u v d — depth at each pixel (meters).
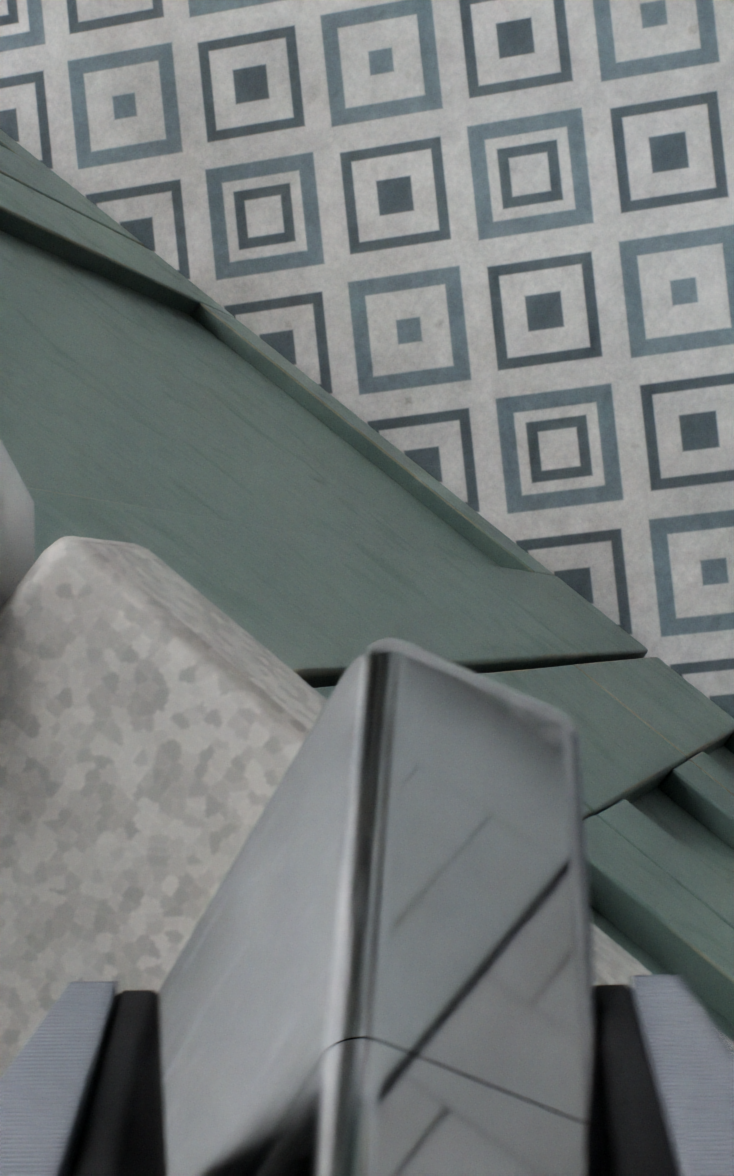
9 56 1.162
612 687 0.741
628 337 1.079
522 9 1.094
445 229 1.103
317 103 1.120
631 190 1.080
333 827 0.105
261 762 0.258
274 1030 0.099
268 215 1.126
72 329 0.669
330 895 0.100
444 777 0.106
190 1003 0.120
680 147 1.074
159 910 0.261
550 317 1.089
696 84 1.072
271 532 0.530
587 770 0.541
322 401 0.954
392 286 1.109
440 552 0.823
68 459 0.481
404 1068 0.088
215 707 0.260
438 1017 0.091
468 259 1.100
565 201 1.088
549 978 0.097
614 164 1.082
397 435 1.108
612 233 1.082
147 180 1.142
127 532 0.411
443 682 0.114
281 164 1.124
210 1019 0.113
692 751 0.738
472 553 0.901
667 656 1.073
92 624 0.264
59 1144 0.086
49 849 0.265
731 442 1.066
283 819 0.117
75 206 0.956
